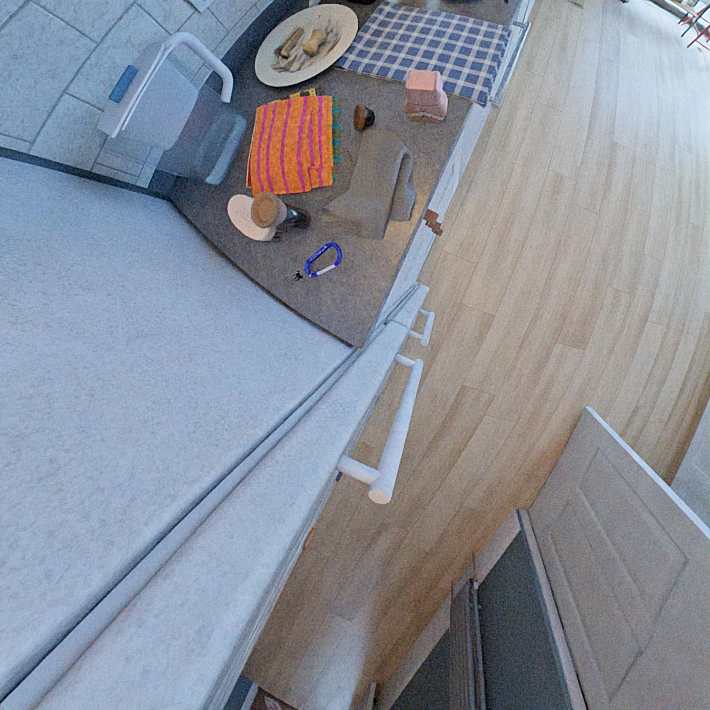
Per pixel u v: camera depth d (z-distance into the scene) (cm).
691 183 133.7
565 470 75.9
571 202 130.8
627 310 112.6
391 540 66.0
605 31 171.9
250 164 37.1
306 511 7.1
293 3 53.5
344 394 21.4
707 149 141.7
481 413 98.5
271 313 29.8
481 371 106.0
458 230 126.9
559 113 146.6
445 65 45.7
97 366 6.2
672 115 149.3
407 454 89.8
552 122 144.7
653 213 128.3
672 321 108.3
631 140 142.2
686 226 125.3
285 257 36.0
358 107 39.1
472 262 122.4
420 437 93.7
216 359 15.2
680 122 147.8
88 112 18.2
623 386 98.8
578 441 83.1
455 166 77.5
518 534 59.5
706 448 62.8
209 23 35.0
